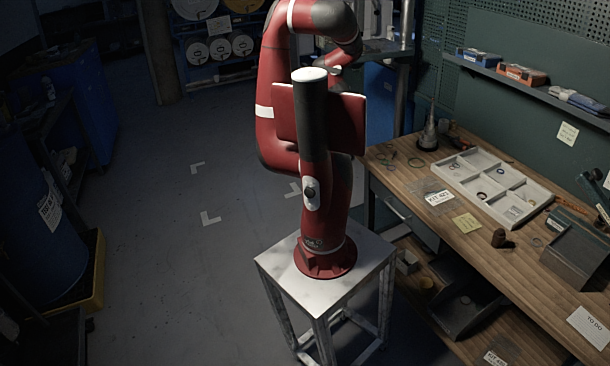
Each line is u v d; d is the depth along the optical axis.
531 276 0.878
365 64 2.388
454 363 1.434
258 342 1.439
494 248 0.971
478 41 1.414
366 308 1.693
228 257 1.884
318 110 0.718
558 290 0.832
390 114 2.291
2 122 0.998
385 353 1.469
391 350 1.486
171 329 1.398
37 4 4.253
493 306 1.377
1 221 0.914
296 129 0.762
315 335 0.909
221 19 3.582
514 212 1.093
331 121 0.770
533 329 1.353
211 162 2.741
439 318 1.339
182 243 1.919
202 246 1.927
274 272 0.936
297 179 2.641
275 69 0.840
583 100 0.996
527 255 0.948
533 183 1.236
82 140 2.223
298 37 3.697
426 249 1.747
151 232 1.952
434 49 1.776
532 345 1.281
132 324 1.360
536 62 1.205
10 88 1.641
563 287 0.841
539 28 1.148
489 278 0.897
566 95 1.024
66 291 1.259
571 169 1.200
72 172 1.913
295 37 3.755
